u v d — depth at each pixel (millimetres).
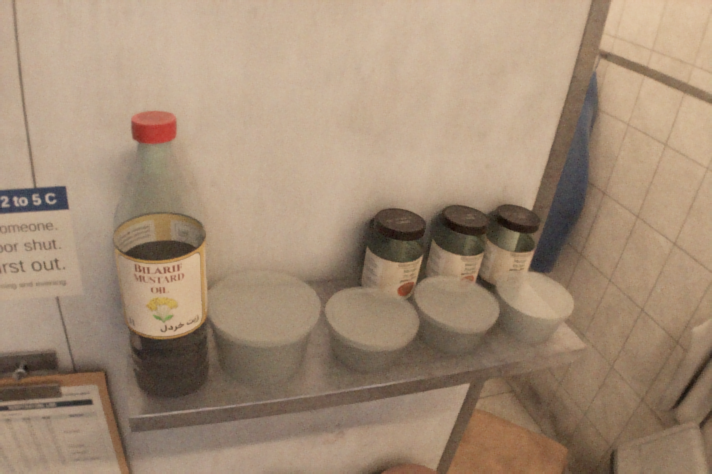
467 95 631
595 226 2095
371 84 587
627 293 1947
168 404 503
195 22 493
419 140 647
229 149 579
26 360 639
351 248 707
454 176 693
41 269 583
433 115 633
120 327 663
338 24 538
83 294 619
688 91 1588
